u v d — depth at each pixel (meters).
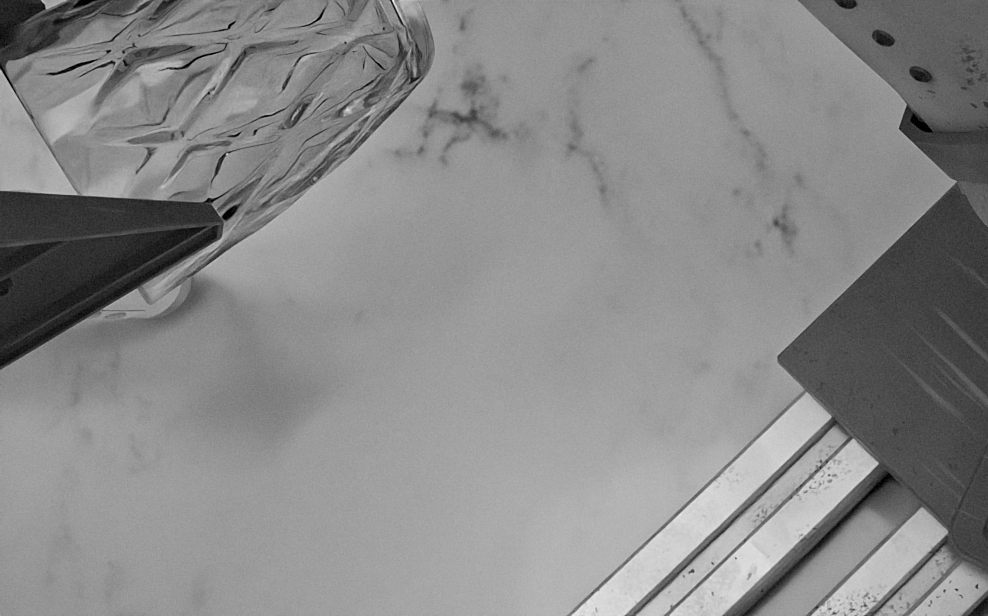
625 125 0.647
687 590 0.551
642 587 0.547
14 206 0.321
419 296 0.639
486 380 0.623
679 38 0.656
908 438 0.541
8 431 0.653
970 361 0.546
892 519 0.579
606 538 0.595
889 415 0.545
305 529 0.617
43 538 0.635
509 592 0.595
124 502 0.634
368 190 0.658
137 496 0.634
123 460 0.639
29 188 0.688
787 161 0.630
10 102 0.704
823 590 0.575
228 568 0.617
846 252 0.614
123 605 0.620
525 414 0.616
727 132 0.639
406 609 0.600
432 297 0.638
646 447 0.604
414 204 0.653
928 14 0.357
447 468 0.615
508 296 0.633
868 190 0.620
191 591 0.617
